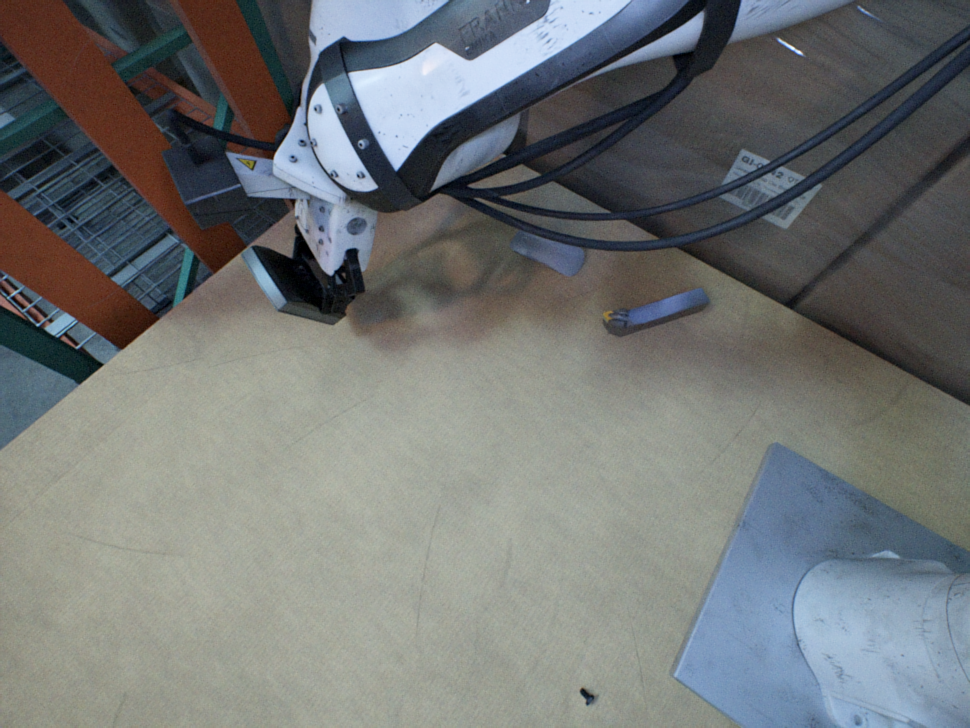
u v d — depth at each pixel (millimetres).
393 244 717
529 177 778
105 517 545
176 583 516
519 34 228
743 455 584
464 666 487
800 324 665
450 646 494
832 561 511
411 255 708
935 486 570
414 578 521
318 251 500
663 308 644
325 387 616
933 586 379
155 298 1341
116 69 640
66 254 552
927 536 528
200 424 593
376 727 464
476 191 371
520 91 243
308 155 381
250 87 624
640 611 510
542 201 756
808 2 224
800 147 261
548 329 657
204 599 510
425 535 540
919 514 556
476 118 258
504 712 470
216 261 714
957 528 550
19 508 547
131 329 662
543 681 482
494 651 493
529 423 598
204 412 600
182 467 570
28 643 491
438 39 243
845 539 526
